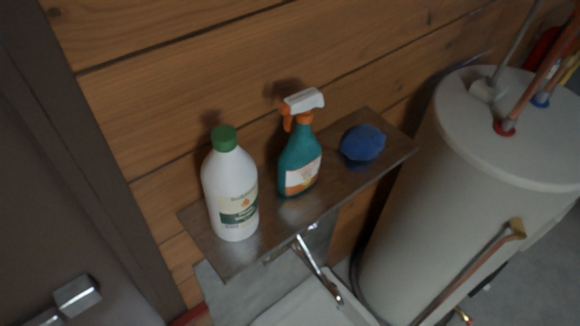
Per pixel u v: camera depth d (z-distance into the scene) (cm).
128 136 59.9
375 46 90.6
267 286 151.6
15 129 57.9
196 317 113.2
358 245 214.2
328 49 79.3
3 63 41.1
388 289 168.7
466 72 121.0
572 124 107.6
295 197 84.8
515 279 210.9
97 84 50.9
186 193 79.1
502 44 152.3
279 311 174.8
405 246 142.4
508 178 95.1
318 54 78.2
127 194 66.3
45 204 70.3
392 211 146.4
